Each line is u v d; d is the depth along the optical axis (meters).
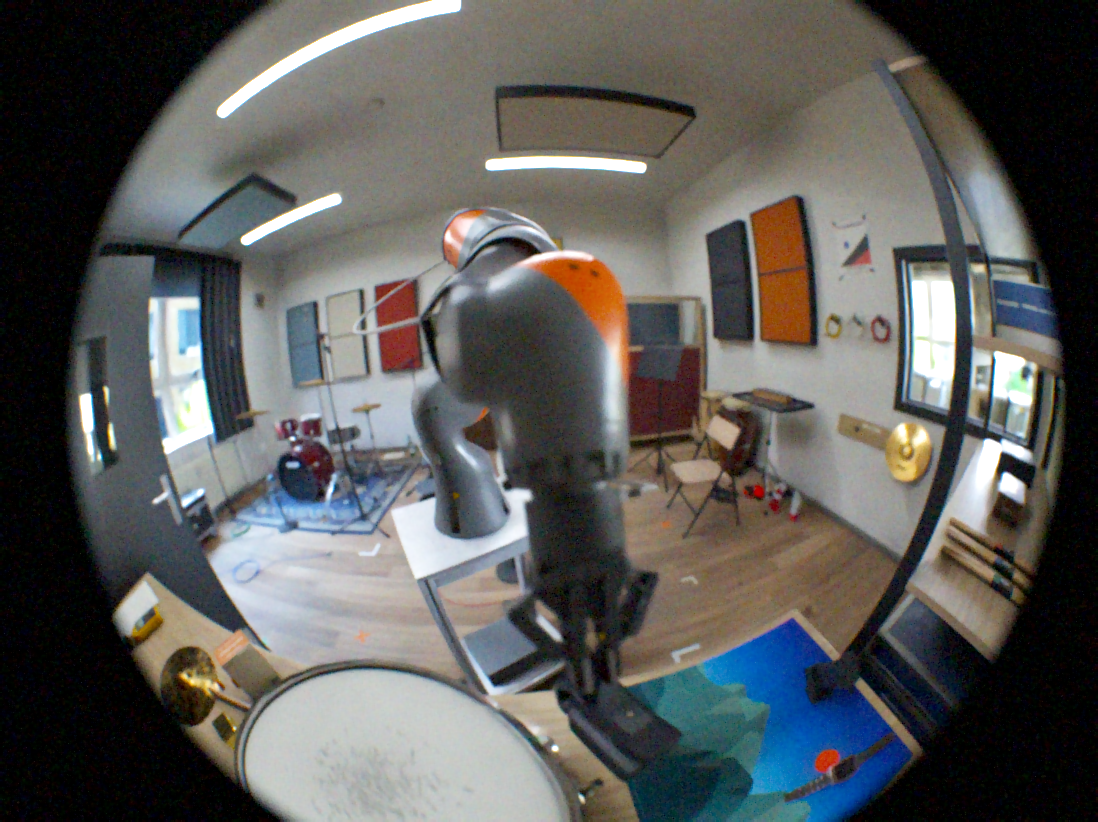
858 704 0.136
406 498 2.708
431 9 0.418
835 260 1.480
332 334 3.503
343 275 3.427
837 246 1.420
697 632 1.161
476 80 1.232
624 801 0.138
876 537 1.245
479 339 0.195
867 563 1.148
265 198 1.172
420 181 2.541
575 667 0.183
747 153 1.953
